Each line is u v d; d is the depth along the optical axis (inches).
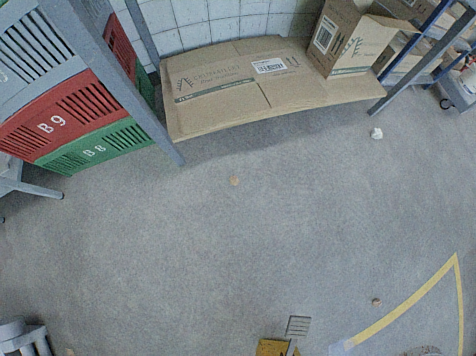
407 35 28.17
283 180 29.43
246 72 25.72
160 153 30.69
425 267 24.21
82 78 13.44
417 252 25.24
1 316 17.98
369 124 33.17
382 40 19.56
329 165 30.27
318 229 27.11
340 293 23.96
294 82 25.30
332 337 21.67
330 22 20.01
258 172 29.80
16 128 13.31
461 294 21.10
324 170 29.99
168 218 27.50
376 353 19.84
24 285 21.89
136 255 25.65
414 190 28.94
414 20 16.60
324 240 26.59
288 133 31.98
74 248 25.35
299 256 25.92
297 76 25.72
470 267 22.86
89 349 19.69
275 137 31.70
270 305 23.73
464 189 28.95
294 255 25.98
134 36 23.10
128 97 12.59
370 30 17.40
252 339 22.05
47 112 14.64
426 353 16.95
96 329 21.21
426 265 24.31
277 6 24.80
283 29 30.18
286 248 26.31
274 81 25.25
